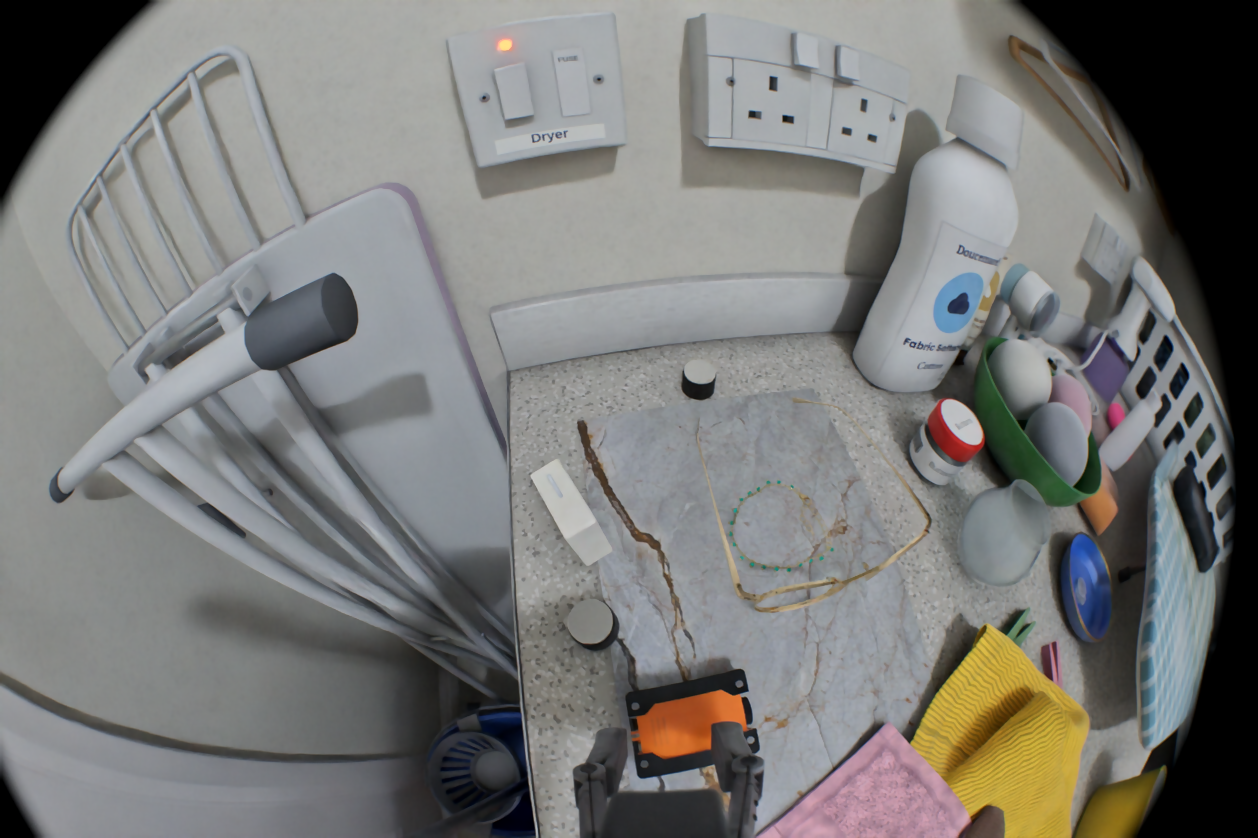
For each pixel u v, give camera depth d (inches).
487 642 23.42
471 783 31.75
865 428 10.28
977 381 8.68
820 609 7.91
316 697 19.57
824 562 8.45
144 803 5.66
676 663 7.82
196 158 4.36
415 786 30.25
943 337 8.58
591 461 10.64
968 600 7.19
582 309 11.21
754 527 9.15
